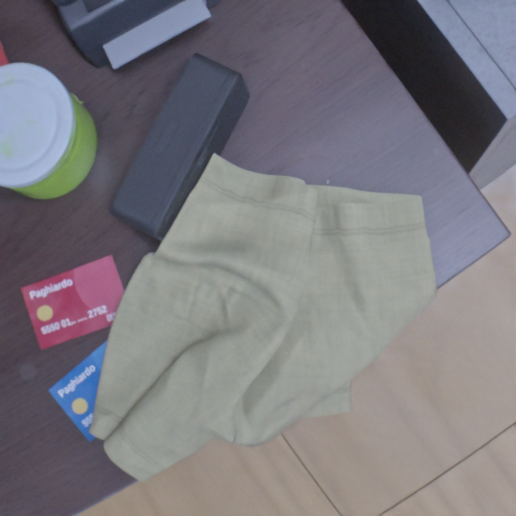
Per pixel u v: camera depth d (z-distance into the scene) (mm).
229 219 628
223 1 703
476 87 719
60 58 686
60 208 643
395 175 655
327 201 643
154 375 597
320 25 696
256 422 586
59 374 598
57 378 597
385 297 613
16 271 625
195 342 608
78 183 645
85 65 684
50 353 604
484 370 1281
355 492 1214
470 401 1264
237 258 599
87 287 622
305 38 692
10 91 595
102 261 629
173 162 588
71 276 624
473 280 1331
